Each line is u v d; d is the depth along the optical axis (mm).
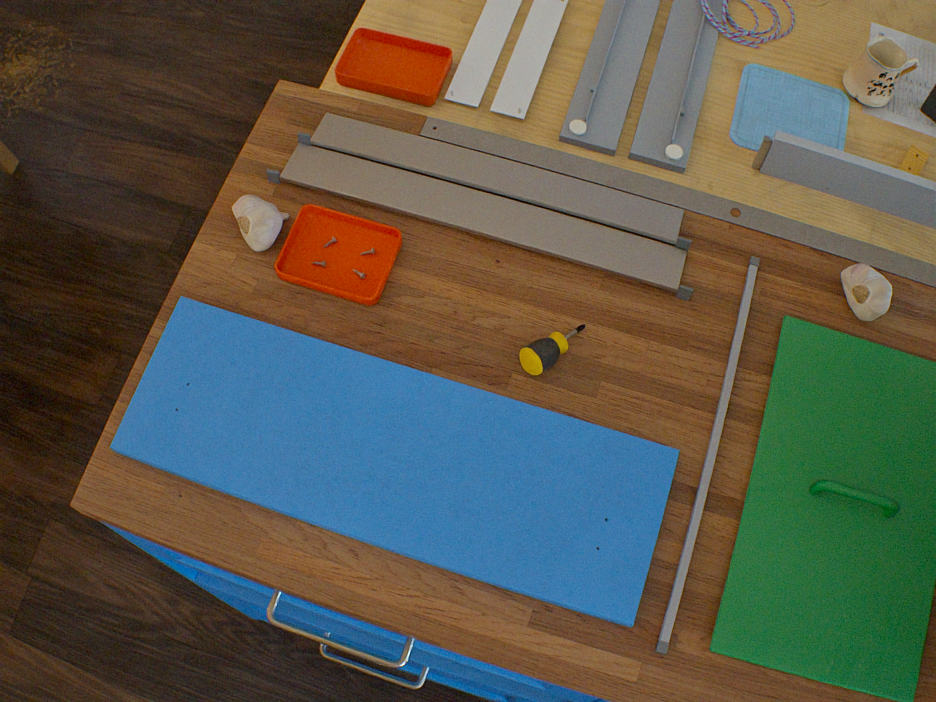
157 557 1234
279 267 1095
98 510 989
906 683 891
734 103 1374
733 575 944
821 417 1012
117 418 1032
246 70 2391
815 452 996
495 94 1380
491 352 1062
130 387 1047
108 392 2030
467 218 1116
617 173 1154
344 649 999
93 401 2021
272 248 1118
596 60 1386
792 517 967
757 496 977
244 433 1005
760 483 983
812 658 906
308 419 1011
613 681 916
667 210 1125
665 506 970
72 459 1967
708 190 1310
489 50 1401
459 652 948
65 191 2247
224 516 987
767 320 1076
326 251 1111
